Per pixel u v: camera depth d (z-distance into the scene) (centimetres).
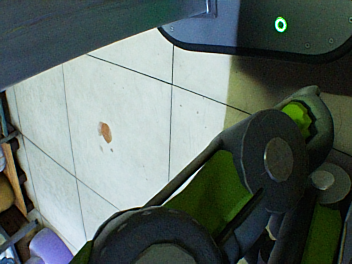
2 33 21.1
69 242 190.1
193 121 91.6
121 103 108.6
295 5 40.6
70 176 153.5
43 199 192.6
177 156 100.6
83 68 115.6
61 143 147.5
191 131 93.3
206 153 6.0
